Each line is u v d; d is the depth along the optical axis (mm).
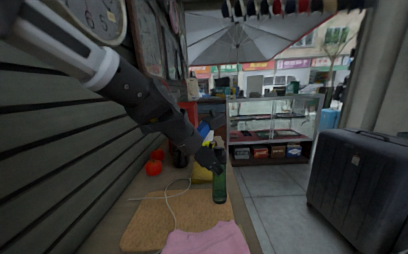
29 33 101
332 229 1028
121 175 434
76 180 283
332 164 960
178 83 1501
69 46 121
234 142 1775
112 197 385
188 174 500
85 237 296
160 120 261
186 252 235
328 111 2613
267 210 1215
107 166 379
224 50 4359
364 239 797
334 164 946
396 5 1634
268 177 1648
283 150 1952
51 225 234
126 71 165
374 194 736
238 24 3474
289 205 1252
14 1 92
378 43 1819
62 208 253
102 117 364
